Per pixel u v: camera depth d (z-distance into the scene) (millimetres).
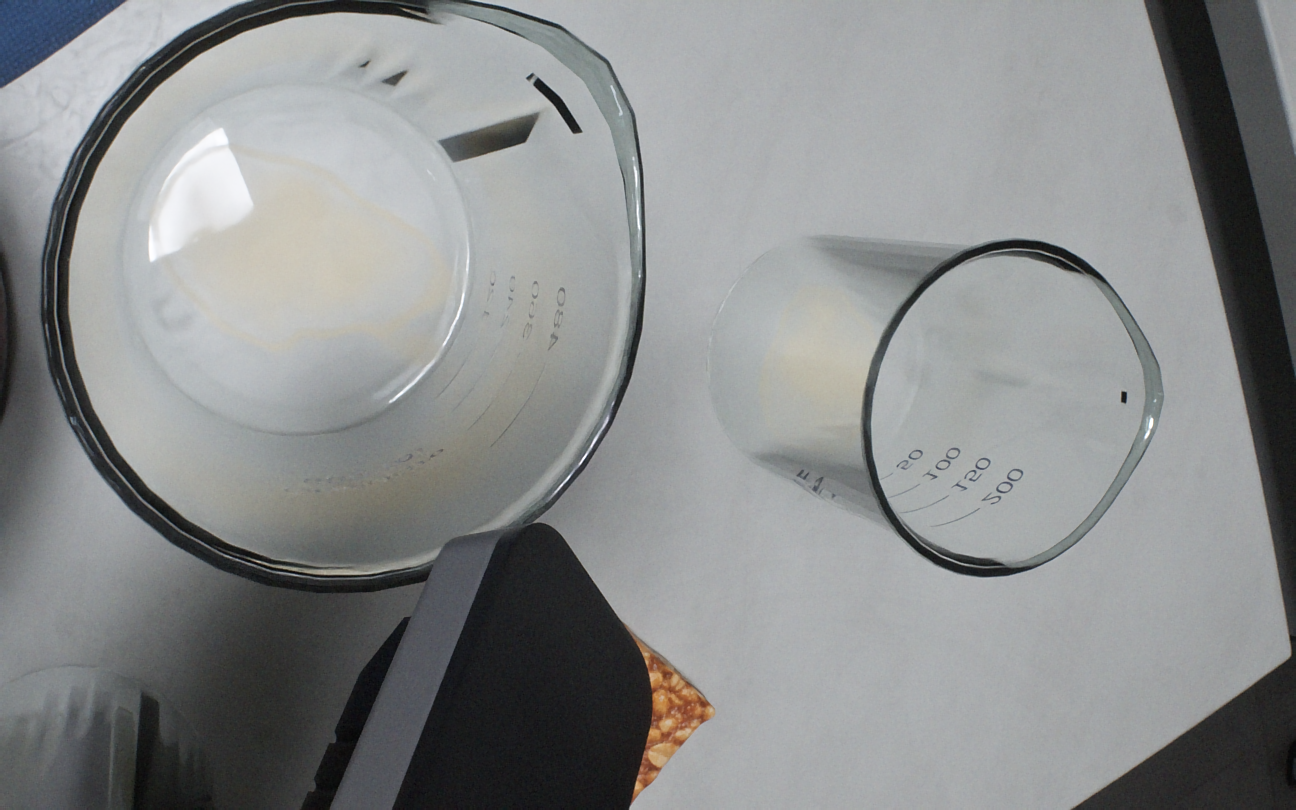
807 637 372
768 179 345
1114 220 388
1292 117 410
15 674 295
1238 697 1681
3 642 293
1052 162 376
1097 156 382
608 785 92
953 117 362
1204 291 405
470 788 77
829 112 348
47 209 282
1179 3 447
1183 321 404
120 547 300
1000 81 366
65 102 280
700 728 364
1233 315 497
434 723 76
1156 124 388
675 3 328
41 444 290
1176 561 419
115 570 300
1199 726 1661
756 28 337
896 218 361
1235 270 484
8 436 287
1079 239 384
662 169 334
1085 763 419
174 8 285
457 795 75
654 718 342
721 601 360
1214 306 408
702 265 342
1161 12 458
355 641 325
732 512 357
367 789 74
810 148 348
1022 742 407
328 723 325
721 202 342
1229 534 426
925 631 386
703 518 354
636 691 98
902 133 357
